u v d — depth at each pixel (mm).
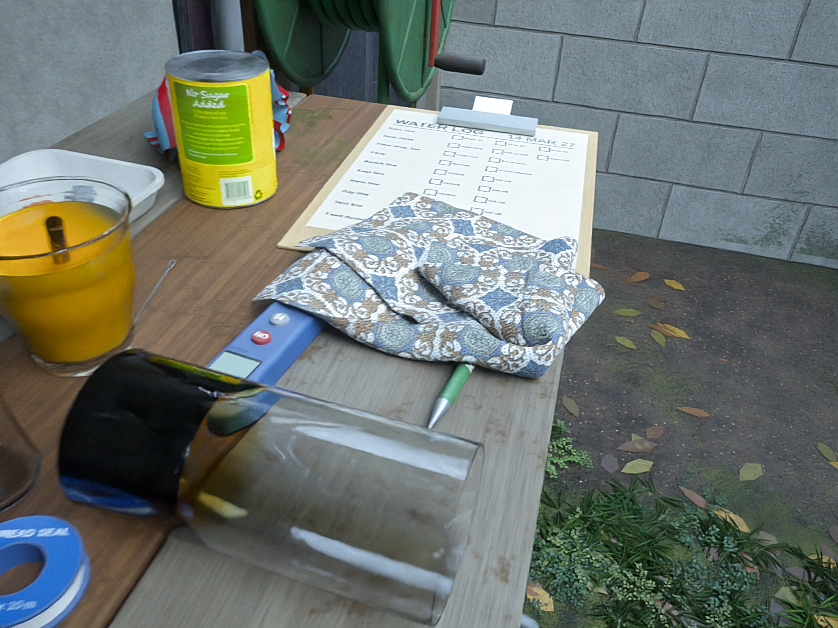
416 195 578
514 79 2148
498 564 309
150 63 768
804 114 1994
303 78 1007
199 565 301
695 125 2087
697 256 2240
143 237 518
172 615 282
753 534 1371
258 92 523
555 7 2006
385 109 751
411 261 482
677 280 2117
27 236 365
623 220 2312
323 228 536
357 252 466
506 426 378
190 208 557
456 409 387
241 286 473
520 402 394
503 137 703
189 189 560
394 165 635
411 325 427
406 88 969
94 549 304
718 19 1917
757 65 1955
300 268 457
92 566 298
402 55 914
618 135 2162
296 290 430
